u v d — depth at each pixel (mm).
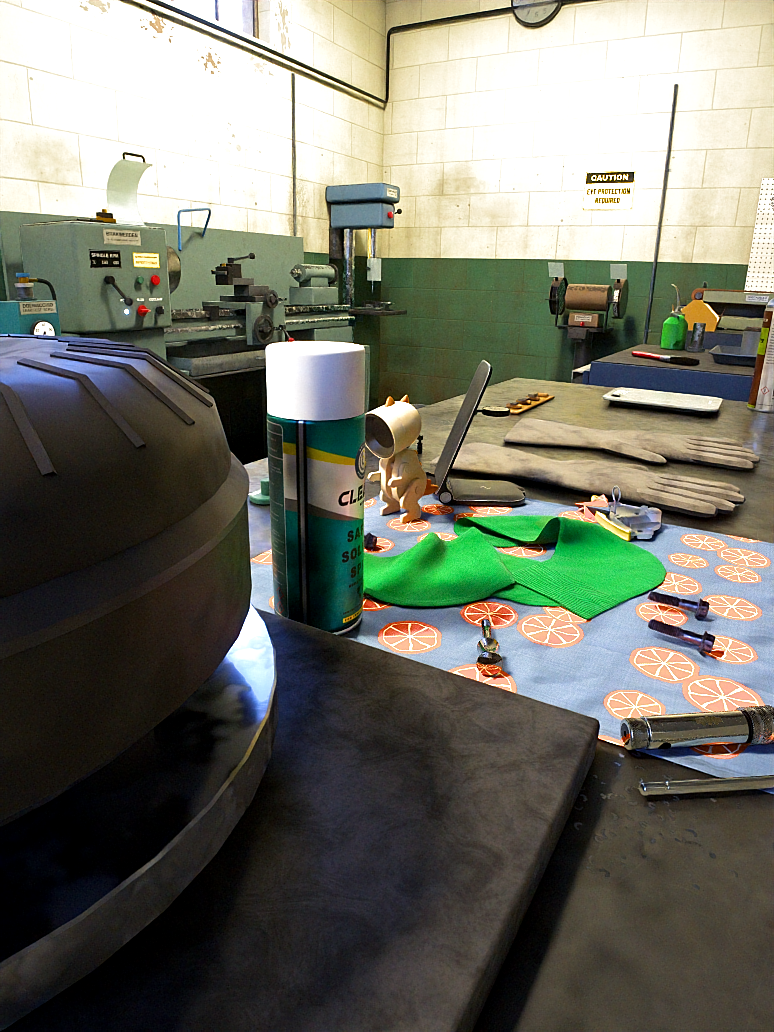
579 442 959
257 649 292
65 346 248
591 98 3732
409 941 208
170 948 203
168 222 3048
